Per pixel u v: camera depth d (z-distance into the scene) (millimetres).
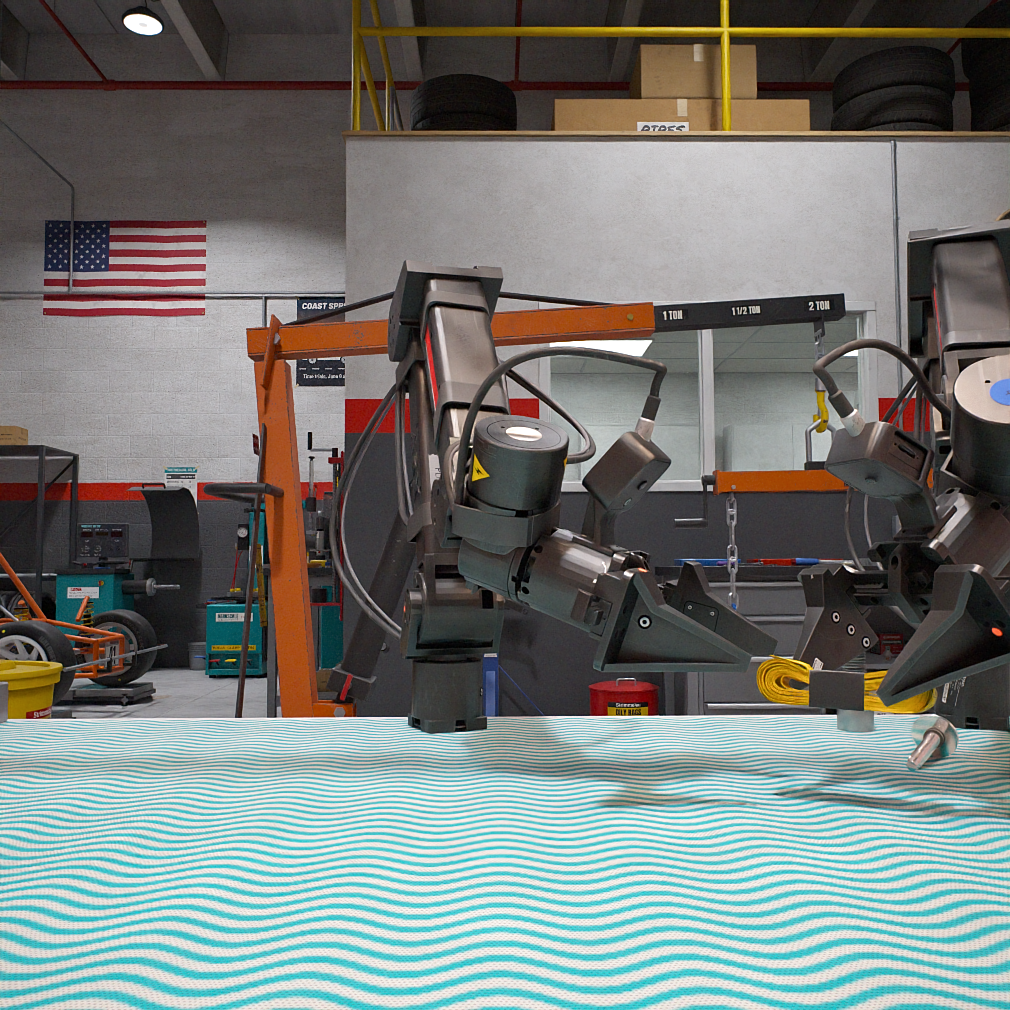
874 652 4353
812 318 2381
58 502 8902
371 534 4506
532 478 609
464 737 791
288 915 387
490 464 611
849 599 625
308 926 375
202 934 368
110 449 8937
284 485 2321
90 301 9007
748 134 4622
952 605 521
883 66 5021
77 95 9133
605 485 606
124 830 514
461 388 756
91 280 9018
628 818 534
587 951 350
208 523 8907
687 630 553
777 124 4925
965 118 9226
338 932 369
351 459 952
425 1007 306
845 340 7766
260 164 9115
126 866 452
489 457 609
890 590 584
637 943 357
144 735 807
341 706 2295
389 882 427
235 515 8915
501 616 824
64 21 8961
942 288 764
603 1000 310
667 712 4394
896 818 532
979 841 487
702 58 5003
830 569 630
